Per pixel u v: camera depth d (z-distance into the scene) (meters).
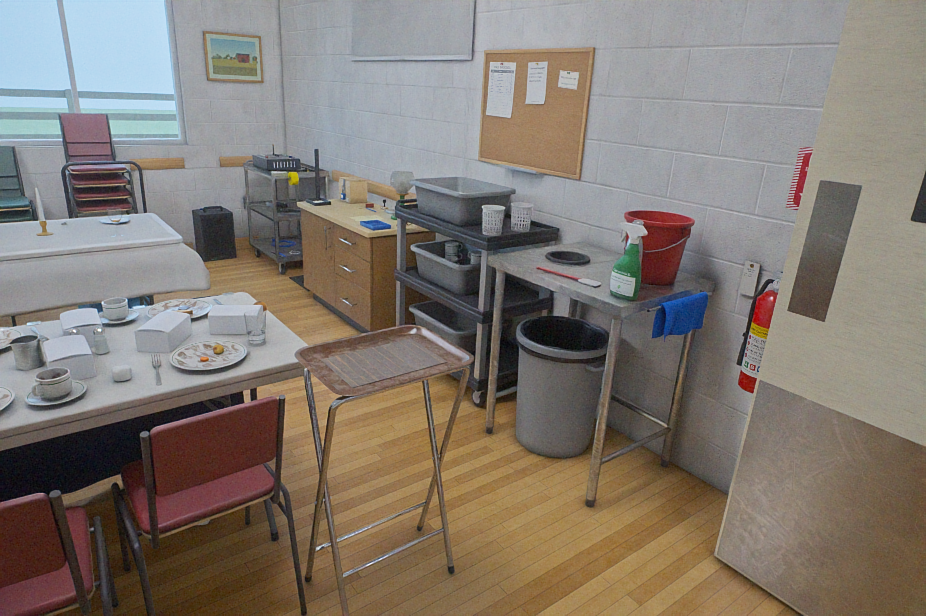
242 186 5.760
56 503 1.182
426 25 3.715
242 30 5.345
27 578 1.243
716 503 2.537
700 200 2.465
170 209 5.441
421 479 2.594
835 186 1.683
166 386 1.743
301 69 5.309
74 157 4.808
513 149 3.290
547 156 3.095
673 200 2.565
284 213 5.191
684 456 2.745
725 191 2.373
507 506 2.453
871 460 1.730
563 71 2.913
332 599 1.970
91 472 2.396
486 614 1.944
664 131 2.543
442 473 2.641
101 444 2.403
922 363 1.590
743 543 2.111
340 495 2.467
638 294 2.255
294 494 2.459
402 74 4.050
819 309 1.773
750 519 2.073
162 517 1.645
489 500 2.483
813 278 1.772
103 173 4.953
